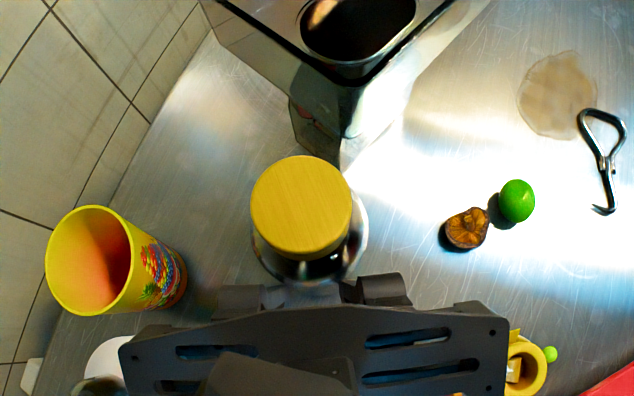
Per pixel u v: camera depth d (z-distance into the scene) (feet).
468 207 1.233
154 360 0.435
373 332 0.435
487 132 1.310
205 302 1.184
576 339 1.077
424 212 1.237
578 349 1.066
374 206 1.252
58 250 0.866
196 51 1.480
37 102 1.133
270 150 1.325
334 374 0.395
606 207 1.203
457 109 1.342
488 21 1.460
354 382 0.381
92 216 0.907
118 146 1.677
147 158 1.340
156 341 0.434
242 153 1.327
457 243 1.148
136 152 1.360
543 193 1.232
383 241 1.216
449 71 1.391
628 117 1.308
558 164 1.261
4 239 1.161
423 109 1.346
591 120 1.309
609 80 1.362
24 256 1.285
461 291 1.155
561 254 1.166
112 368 0.912
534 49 1.413
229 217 1.262
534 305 1.124
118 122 1.615
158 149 1.348
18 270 1.267
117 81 1.504
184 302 1.186
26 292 1.338
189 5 1.755
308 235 0.564
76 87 1.291
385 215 1.241
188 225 1.261
